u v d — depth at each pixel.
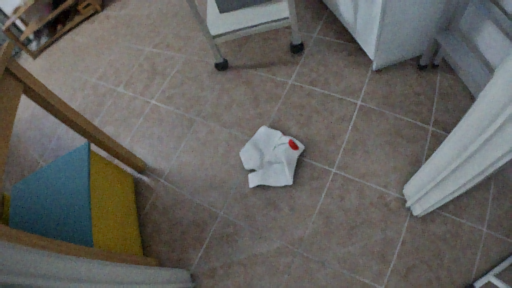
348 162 0.961
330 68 1.155
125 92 1.408
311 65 1.185
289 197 0.958
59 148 1.373
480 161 0.417
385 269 0.776
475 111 0.393
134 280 0.598
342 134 1.012
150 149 1.192
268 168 1.004
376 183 0.903
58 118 0.718
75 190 0.803
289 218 0.926
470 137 0.430
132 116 1.311
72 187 0.812
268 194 0.981
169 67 1.400
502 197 0.745
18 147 1.522
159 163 1.148
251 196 0.992
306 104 1.104
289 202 0.950
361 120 1.017
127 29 1.713
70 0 1.809
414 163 0.896
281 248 0.888
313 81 1.145
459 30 0.877
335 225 0.879
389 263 0.780
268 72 1.221
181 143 1.164
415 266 0.752
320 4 1.358
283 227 0.918
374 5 0.825
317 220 0.901
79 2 1.920
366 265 0.797
